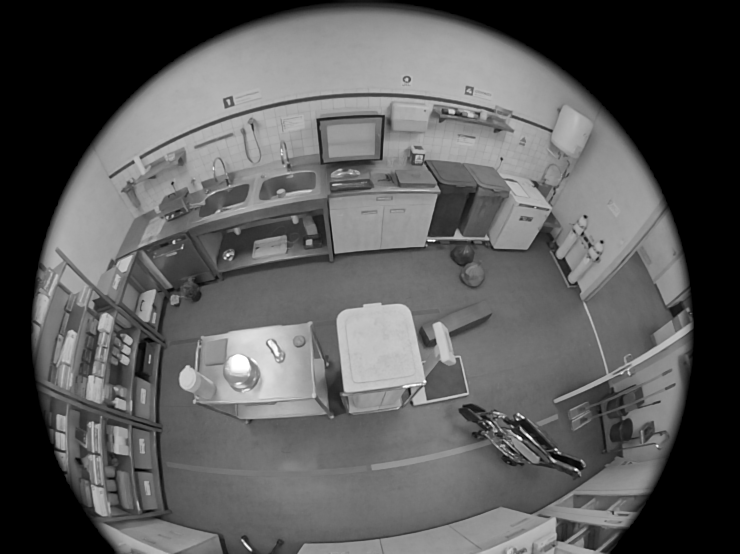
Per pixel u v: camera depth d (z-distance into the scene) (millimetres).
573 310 2618
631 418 1722
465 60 1178
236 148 1856
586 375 2268
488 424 1816
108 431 1365
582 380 2247
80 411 1163
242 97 1376
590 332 2494
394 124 1805
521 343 2438
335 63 1257
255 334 1539
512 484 1868
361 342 1446
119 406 1505
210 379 1418
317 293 2647
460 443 2064
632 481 999
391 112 1732
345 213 2246
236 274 2761
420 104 1649
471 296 2651
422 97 1615
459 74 1337
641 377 1631
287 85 1388
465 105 1654
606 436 1830
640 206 1281
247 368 1347
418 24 880
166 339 2434
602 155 1525
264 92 1397
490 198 2282
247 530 1697
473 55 1107
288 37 932
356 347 1434
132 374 1728
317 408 1964
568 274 2804
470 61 1178
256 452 2020
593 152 1644
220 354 1472
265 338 1529
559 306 2634
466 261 2741
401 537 1604
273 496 1863
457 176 2131
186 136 1518
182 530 1425
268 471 1956
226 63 998
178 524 1612
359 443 2081
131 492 1267
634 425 1649
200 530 1628
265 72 1209
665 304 2712
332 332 2479
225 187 2122
